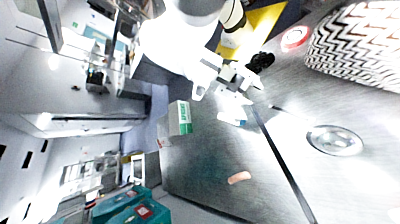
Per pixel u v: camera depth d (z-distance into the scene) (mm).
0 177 2071
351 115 218
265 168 335
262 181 336
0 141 1937
